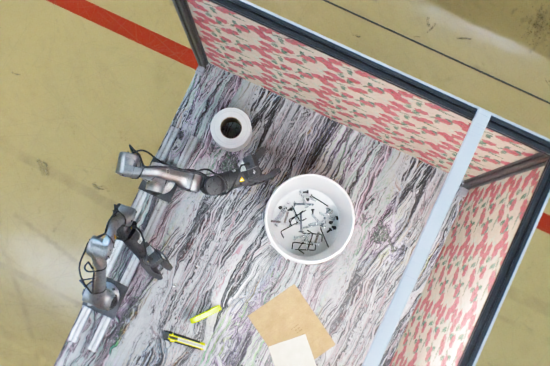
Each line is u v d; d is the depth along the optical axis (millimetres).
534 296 3864
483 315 2028
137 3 3996
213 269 3058
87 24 3987
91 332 3038
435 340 2504
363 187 3083
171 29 3984
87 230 3898
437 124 2425
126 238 2858
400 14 3987
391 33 3978
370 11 3988
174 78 3962
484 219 2602
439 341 2450
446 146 2657
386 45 3973
